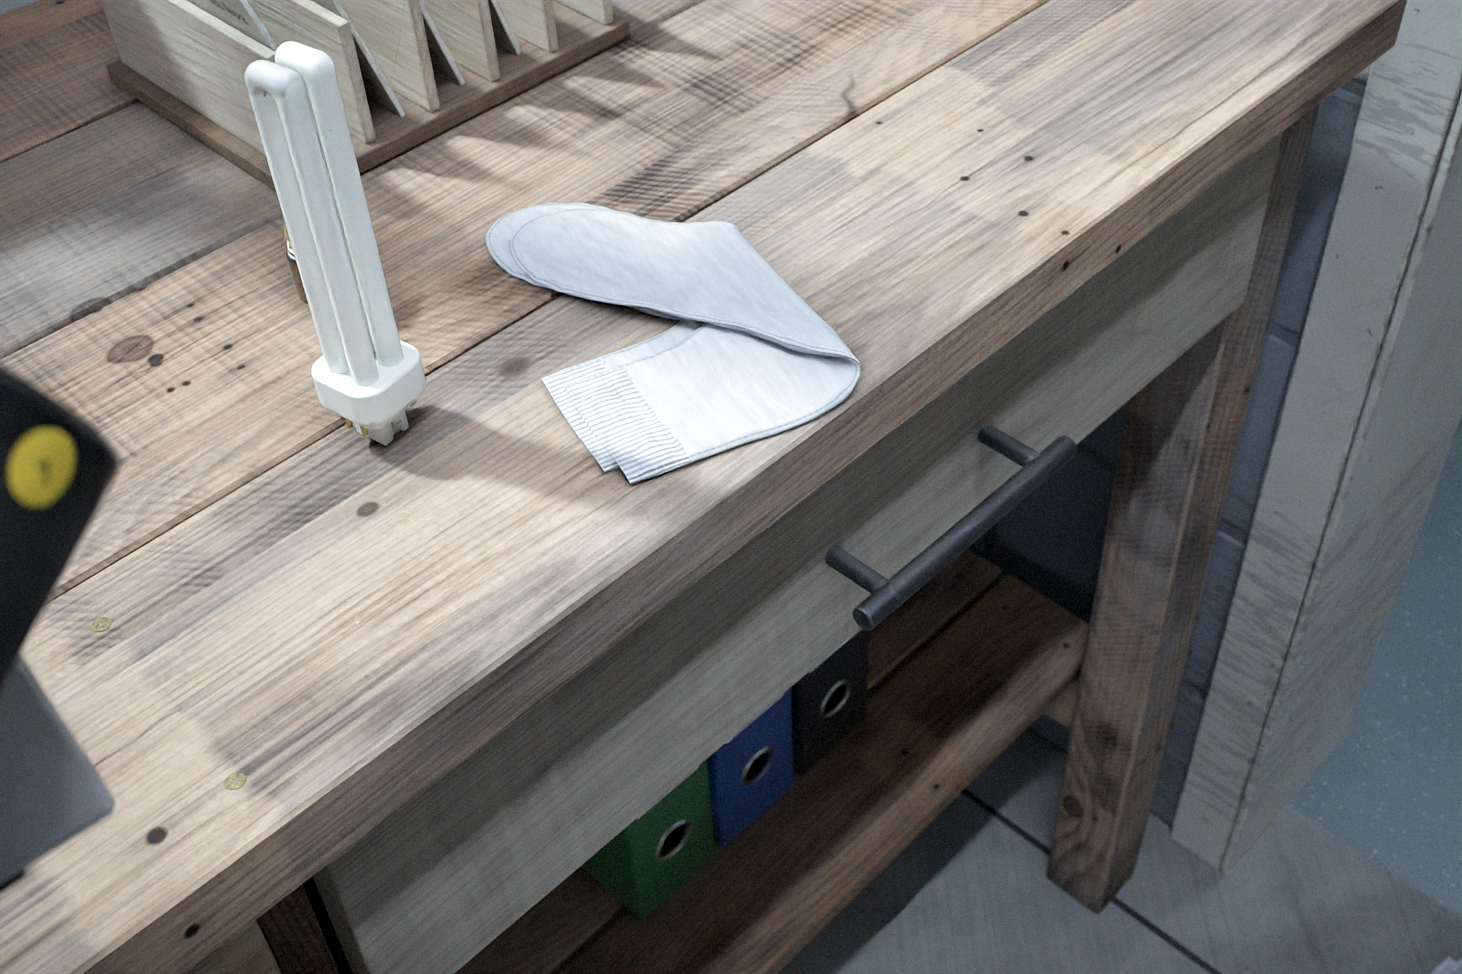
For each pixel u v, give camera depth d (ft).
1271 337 3.699
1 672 0.676
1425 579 5.737
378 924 1.946
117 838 1.607
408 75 2.523
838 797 3.997
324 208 1.754
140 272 2.302
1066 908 4.818
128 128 2.588
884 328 2.166
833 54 2.703
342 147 1.742
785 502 2.055
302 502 1.950
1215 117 2.528
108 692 1.743
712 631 2.207
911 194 2.395
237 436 2.040
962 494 2.595
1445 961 4.625
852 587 2.461
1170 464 3.551
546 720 2.006
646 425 2.010
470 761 1.925
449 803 1.935
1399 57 3.070
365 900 1.902
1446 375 3.909
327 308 1.881
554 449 2.008
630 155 2.493
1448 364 3.871
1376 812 5.035
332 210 1.764
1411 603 5.656
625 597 1.885
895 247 2.299
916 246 2.300
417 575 1.857
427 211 2.396
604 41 2.717
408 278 2.275
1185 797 4.816
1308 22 2.740
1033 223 2.333
